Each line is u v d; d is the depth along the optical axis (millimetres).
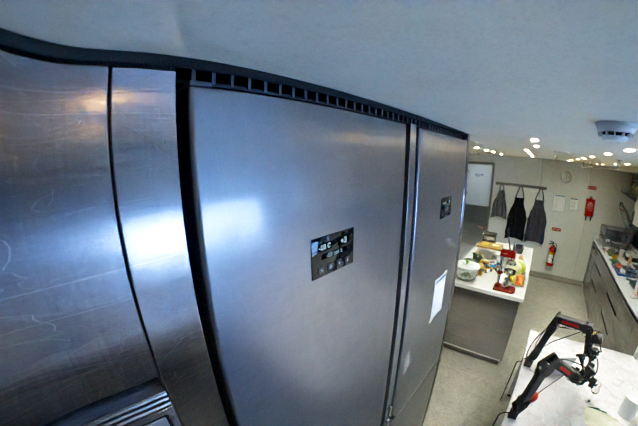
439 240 1112
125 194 270
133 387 318
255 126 388
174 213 319
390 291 822
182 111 326
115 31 182
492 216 4852
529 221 4408
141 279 296
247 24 219
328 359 628
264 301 453
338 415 718
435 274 1149
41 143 191
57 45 205
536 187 4269
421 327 1135
